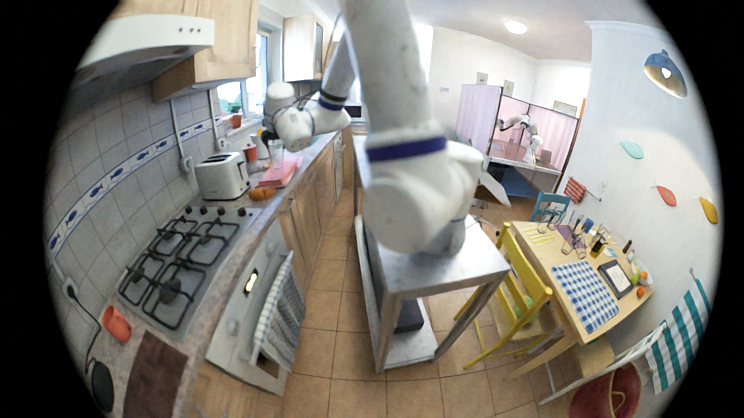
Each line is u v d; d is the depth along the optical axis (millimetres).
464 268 533
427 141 305
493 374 978
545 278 800
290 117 573
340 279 1601
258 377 513
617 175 953
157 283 345
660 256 484
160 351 234
